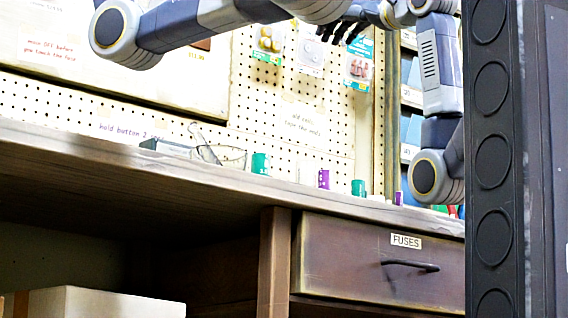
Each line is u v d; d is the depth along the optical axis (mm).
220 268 2025
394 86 2782
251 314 2014
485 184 1207
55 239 2137
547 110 1188
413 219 2003
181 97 2360
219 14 1410
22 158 1596
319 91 2648
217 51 2447
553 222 1156
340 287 1873
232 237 2137
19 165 1638
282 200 1813
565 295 1140
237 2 1384
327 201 1875
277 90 2563
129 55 1493
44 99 2163
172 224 2033
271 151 2516
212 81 2422
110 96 2284
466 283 1208
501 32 1224
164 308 1762
